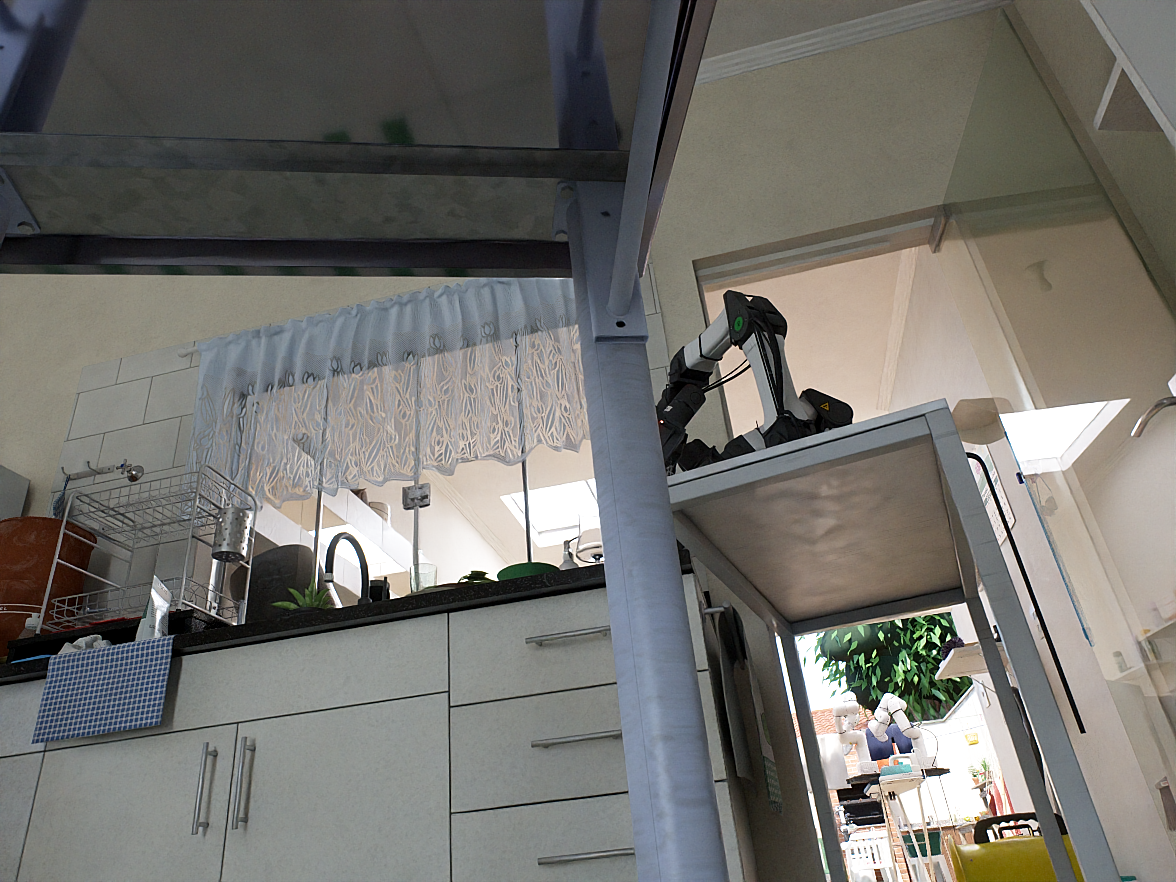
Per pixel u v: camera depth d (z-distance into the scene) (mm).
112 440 2855
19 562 2318
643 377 594
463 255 752
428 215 688
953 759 12325
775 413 1434
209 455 2679
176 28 544
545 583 1591
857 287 4213
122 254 709
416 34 563
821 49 2932
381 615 1645
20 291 3377
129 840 1589
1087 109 2486
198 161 631
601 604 1588
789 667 1895
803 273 4079
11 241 703
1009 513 3341
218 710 1673
